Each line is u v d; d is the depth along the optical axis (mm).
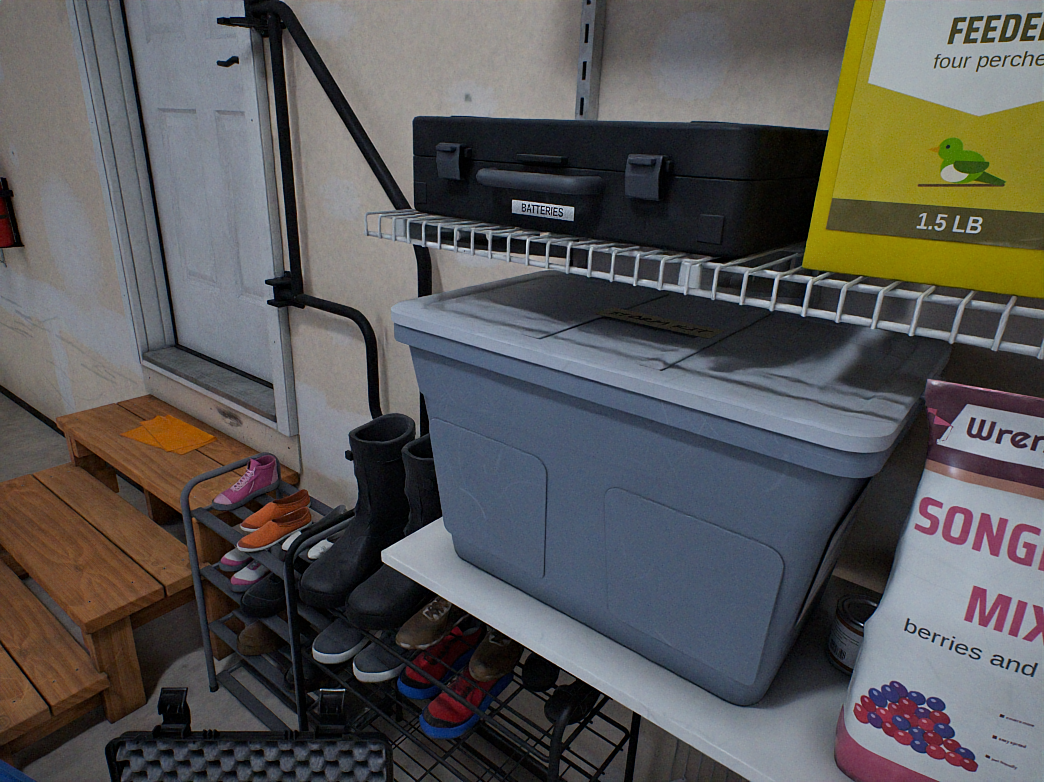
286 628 1535
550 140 692
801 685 804
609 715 1437
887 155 516
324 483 1910
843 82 520
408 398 1577
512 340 756
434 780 1626
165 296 2387
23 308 3140
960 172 494
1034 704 573
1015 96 466
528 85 1153
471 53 1209
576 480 788
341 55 1414
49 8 2173
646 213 642
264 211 1680
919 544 601
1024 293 494
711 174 592
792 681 809
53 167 2495
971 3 466
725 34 937
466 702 1096
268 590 1575
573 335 792
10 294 3201
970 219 499
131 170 2210
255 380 2164
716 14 937
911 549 607
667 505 715
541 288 1022
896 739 641
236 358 2227
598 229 681
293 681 1567
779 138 603
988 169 485
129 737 1189
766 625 691
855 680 677
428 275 1351
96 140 2146
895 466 947
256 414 1989
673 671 808
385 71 1349
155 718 1766
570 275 1112
